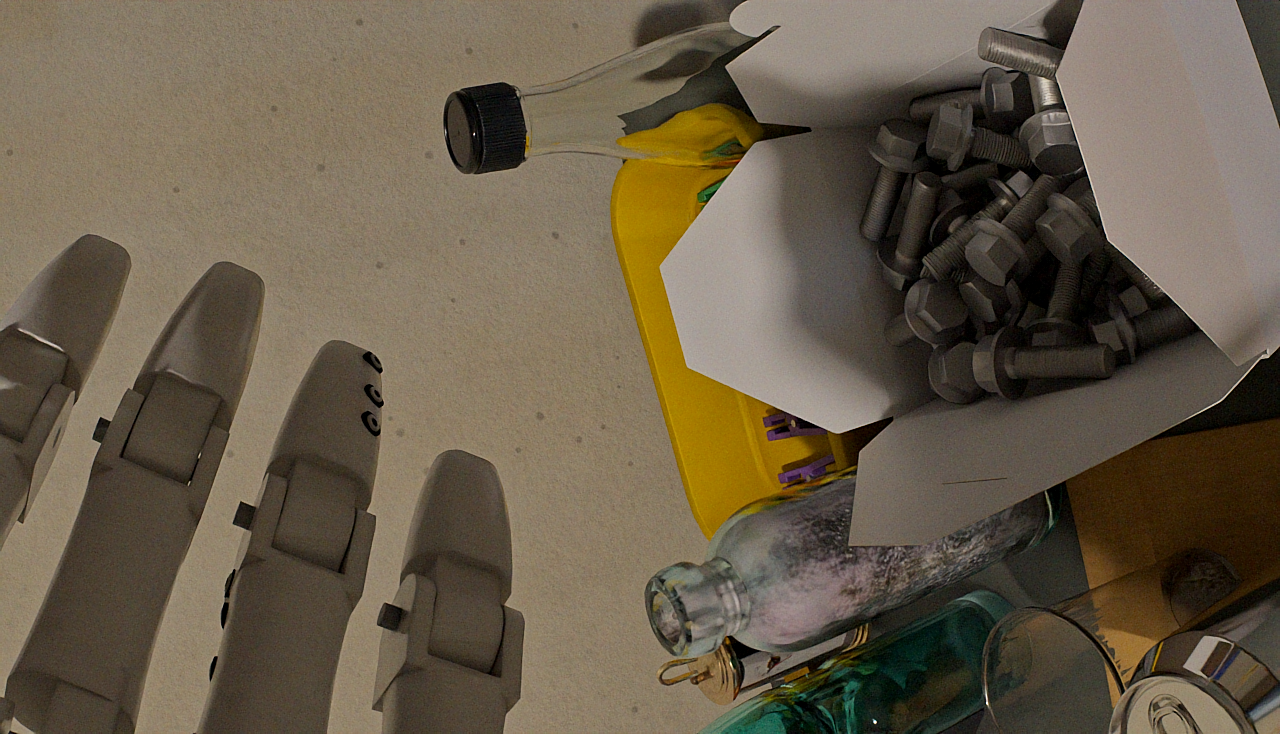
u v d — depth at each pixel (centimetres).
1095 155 23.9
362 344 65.7
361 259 66.5
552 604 67.7
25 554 55.6
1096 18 25.4
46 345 12.1
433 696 11.5
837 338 44.9
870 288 45.4
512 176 71.3
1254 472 35.3
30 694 9.3
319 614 11.5
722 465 66.1
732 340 43.8
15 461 10.7
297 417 13.8
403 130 68.8
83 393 58.5
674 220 67.0
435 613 12.4
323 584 11.8
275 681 10.6
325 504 12.7
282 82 66.1
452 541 13.4
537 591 67.5
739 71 38.5
